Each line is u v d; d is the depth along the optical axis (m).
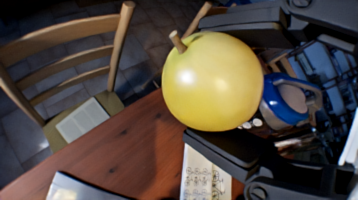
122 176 0.292
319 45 2.127
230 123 0.055
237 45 0.051
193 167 0.384
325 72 2.234
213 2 2.918
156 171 0.341
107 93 0.629
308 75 2.334
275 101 0.344
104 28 0.348
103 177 0.268
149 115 0.393
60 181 0.204
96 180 0.257
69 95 0.877
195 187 0.363
